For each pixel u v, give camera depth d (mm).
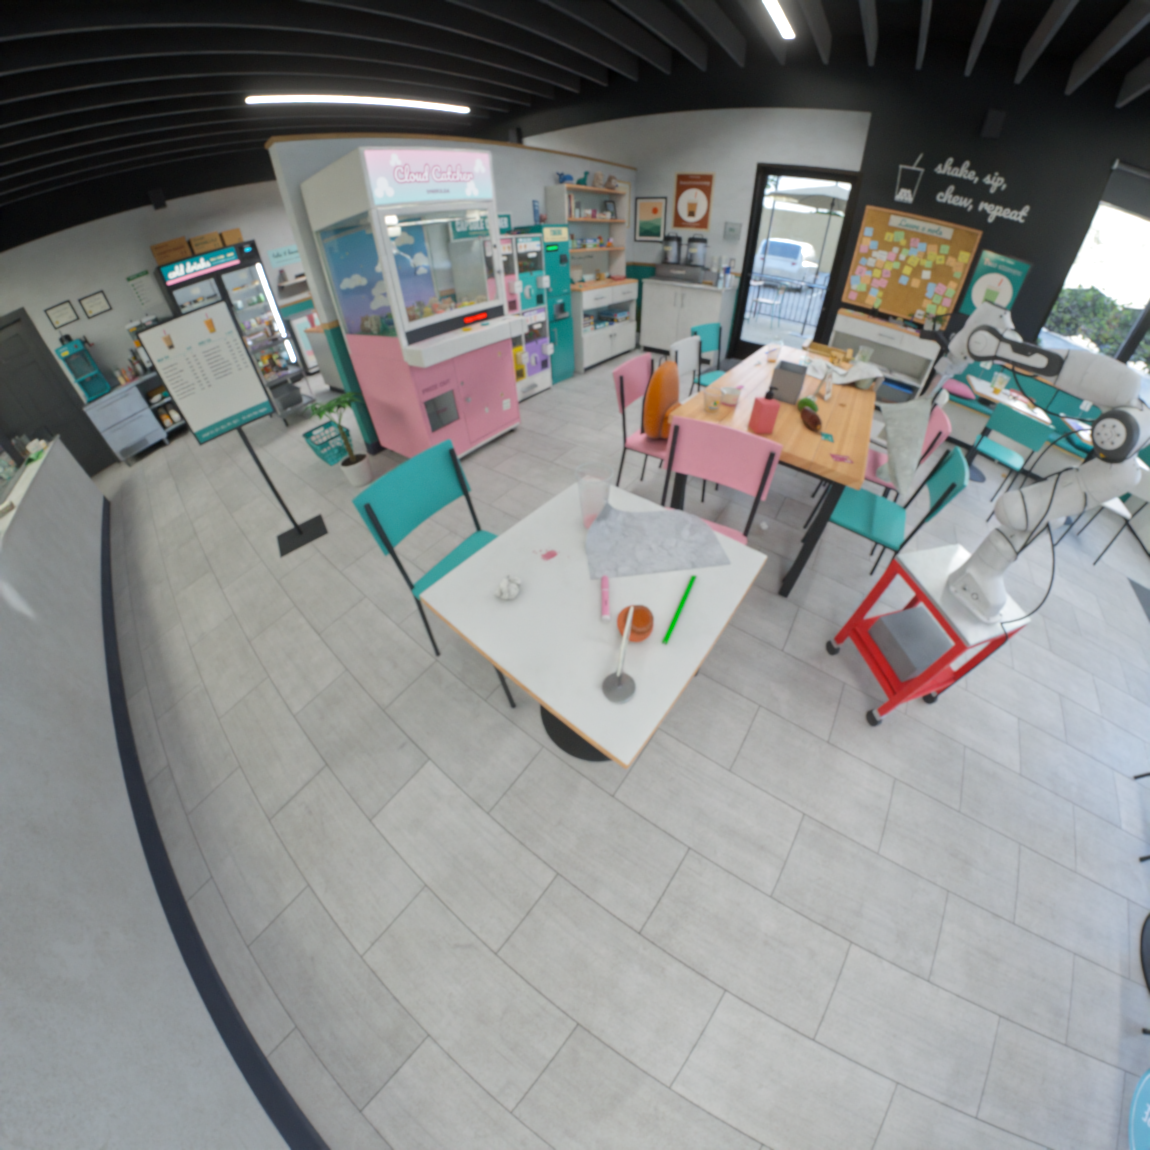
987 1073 475
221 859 970
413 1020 731
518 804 1187
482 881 1017
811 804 1131
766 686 1458
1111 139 1041
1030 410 2009
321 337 3493
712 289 3584
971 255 2254
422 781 1232
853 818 1078
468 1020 744
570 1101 606
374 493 1064
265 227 3701
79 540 1804
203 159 2677
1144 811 816
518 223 2823
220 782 1160
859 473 1213
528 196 2737
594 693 692
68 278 2235
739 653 1571
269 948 809
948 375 896
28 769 631
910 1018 639
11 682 737
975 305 2484
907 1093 504
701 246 3554
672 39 1946
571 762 1287
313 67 1805
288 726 1348
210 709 1371
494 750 1318
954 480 1172
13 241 1630
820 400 1688
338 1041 664
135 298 2919
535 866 1051
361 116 2971
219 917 841
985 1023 568
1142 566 1831
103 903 586
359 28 1487
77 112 1085
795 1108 543
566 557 938
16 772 584
